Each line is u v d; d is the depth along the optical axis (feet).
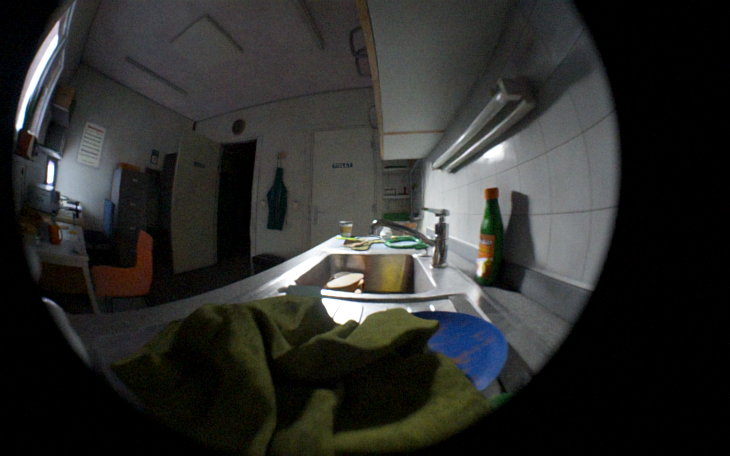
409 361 0.287
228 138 9.964
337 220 7.201
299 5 3.924
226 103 9.473
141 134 7.557
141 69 5.298
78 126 3.676
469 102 1.480
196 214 8.050
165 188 8.538
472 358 0.247
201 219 8.341
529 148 0.648
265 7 4.085
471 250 1.381
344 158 7.642
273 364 0.326
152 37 4.060
